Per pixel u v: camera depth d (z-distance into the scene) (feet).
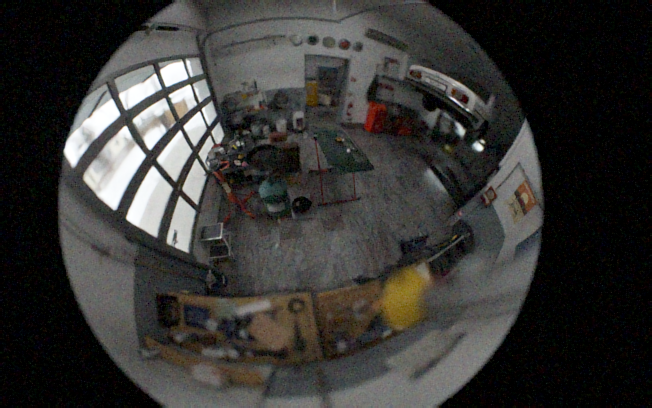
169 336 1.393
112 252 1.072
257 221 7.284
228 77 7.013
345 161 5.524
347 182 8.671
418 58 4.992
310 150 10.514
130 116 1.353
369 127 12.100
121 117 1.033
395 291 1.408
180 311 2.380
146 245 2.346
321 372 1.448
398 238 6.541
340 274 5.778
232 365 1.626
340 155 5.748
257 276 5.767
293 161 6.362
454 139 11.620
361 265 5.941
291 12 3.033
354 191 7.731
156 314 1.813
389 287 1.540
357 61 6.940
